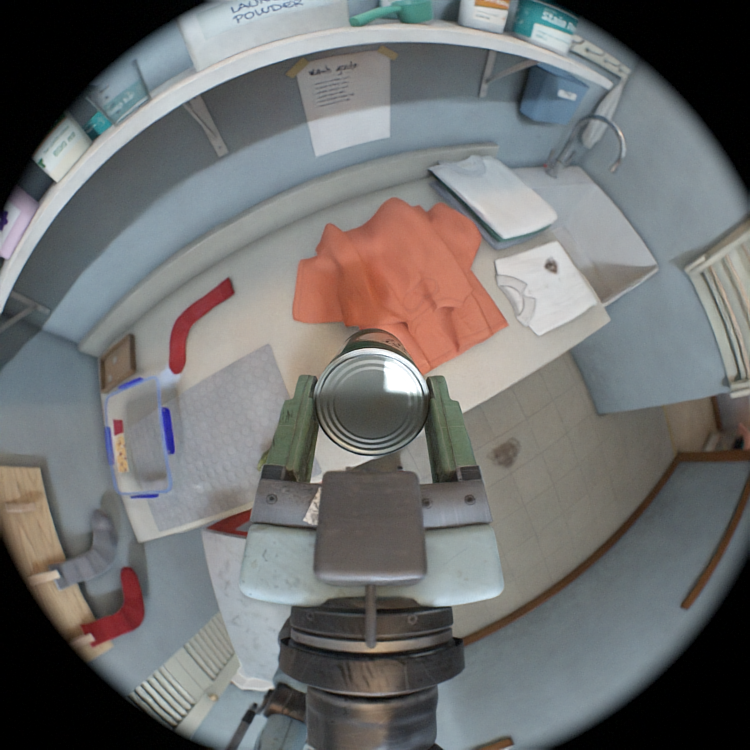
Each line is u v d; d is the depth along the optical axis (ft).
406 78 1.041
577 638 2.053
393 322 1.550
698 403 4.325
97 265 1.140
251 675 1.059
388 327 1.575
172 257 1.602
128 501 1.490
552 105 1.137
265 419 1.625
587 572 3.430
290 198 1.697
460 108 1.387
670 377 2.417
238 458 1.575
